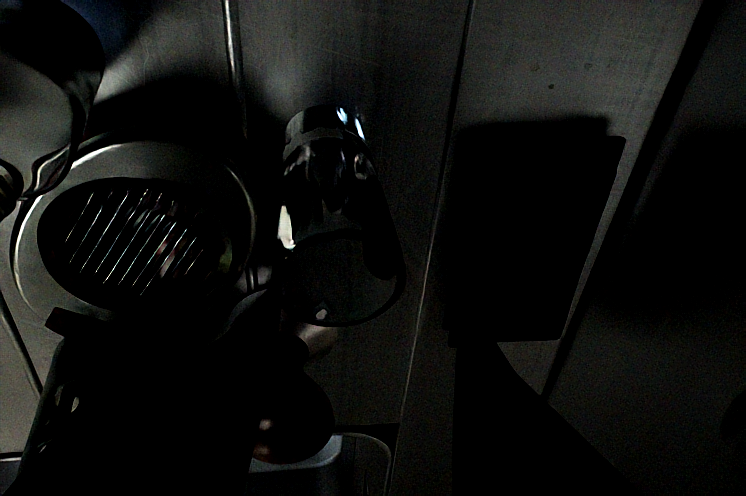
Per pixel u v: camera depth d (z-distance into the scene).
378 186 0.250
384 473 0.503
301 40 0.262
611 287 0.356
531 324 0.361
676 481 0.304
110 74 0.262
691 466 0.292
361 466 0.664
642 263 0.325
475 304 0.342
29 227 0.270
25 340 0.356
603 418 0.370
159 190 0.270
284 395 0.308
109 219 0.308
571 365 0.408
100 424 0.102
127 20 0.249
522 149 0.293
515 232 0.311
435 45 0.270
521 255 0.321
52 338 0.358
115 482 0.091
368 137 0.296
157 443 0.100
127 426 0.102
